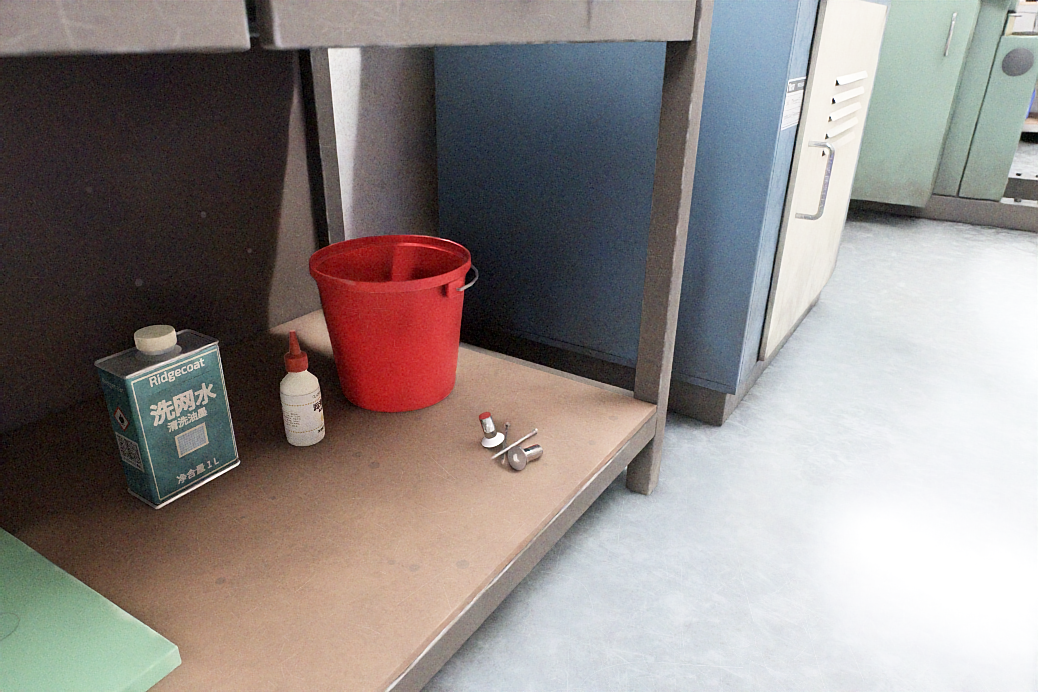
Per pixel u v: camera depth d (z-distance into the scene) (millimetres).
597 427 950
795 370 1481
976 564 946
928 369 1492
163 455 771
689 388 1274
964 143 2561
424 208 1576
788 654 807
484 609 698
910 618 858
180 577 685
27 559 677
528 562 760
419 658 616
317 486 822
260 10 356
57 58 871
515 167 1293
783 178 1125
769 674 781
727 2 1003
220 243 1123
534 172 1275
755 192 1072
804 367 1495
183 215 1059
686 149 863
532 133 1249
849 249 2308
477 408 994
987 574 929
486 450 896
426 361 956
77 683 550
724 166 1084
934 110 2353
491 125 1291
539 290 1359
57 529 748
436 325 939
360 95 1342
